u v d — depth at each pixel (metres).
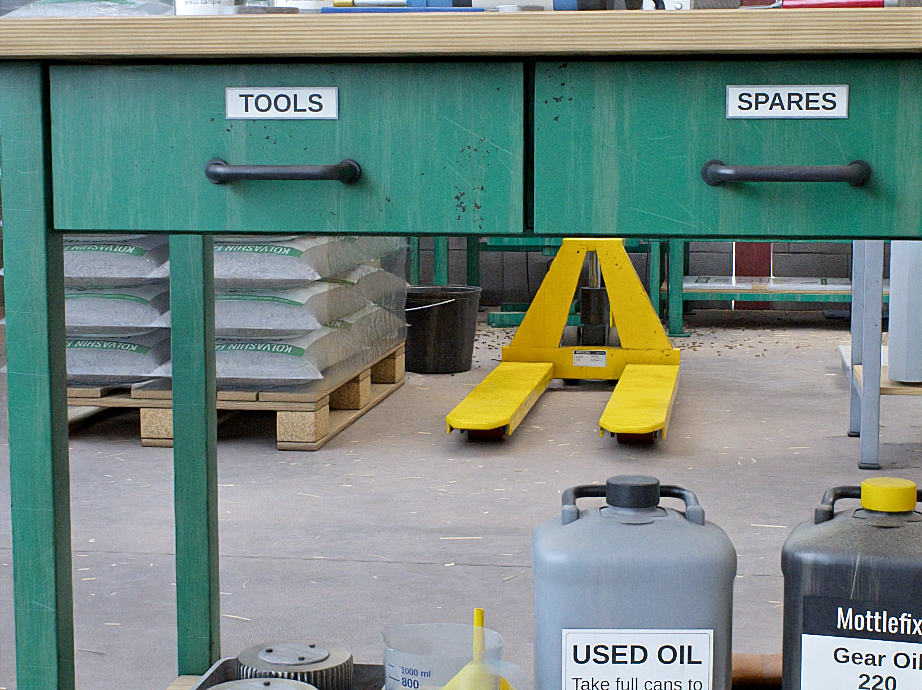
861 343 4.650
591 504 3.847
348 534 3.565
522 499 3.899
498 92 1.453
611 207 1.450
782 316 7.681
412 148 1.469
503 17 1.401
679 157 1.437
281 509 3.800
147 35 1.446
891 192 1.415
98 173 1.511
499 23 1.402
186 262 1.971
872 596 1.596
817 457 4.392
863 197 1.419
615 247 5.476
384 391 5.350
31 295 1.528
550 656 1.623
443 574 3.244
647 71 1.433
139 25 1.446
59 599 1.563
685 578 1.602
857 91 1.410
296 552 3.414
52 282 1.535
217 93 1.488
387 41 1.417
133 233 1.531
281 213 1.491
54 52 1.459
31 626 1.563
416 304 5.852
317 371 4.476
